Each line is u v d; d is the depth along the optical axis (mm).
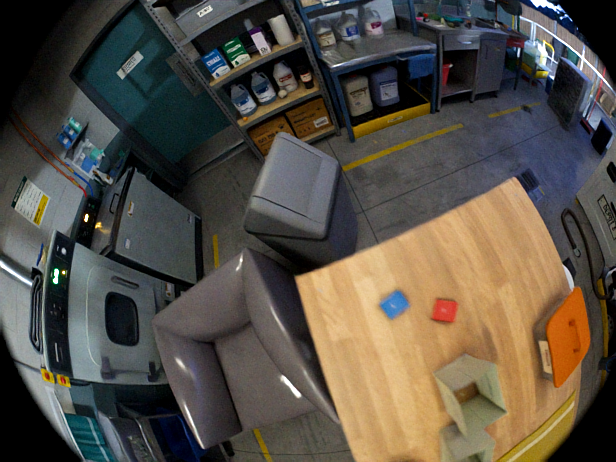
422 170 1483
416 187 1445
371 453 278
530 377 216
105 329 586
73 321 429
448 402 269
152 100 1400
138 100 1316
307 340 671
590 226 686
